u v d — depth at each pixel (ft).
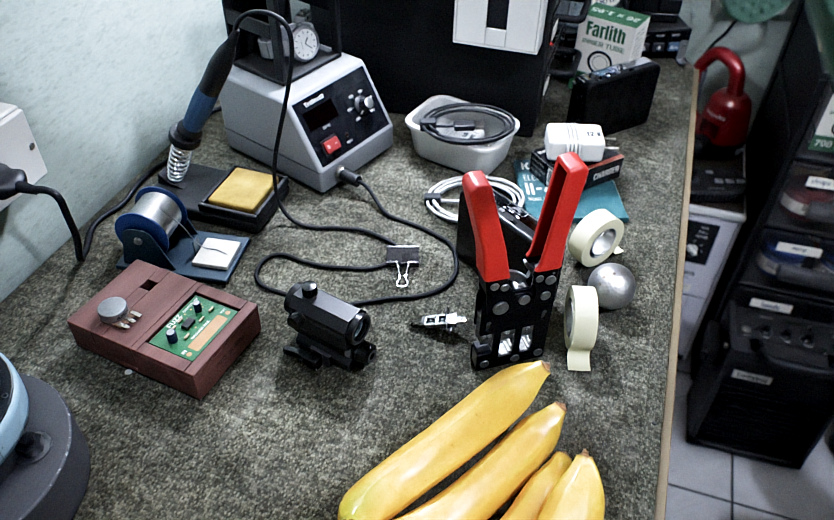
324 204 2.557
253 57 2.625
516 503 1.537
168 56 2.729
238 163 2.745
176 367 1.859
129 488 1.724
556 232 1.695
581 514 1.414
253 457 1.789
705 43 4.943
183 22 2.772
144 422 1.865
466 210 2.188
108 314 1.947
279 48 2.396
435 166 2.736
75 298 2.201
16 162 1.991
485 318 1.849
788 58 4.527
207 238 2.354
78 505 1.679
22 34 2.058
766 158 4.490
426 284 2.254
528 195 2.564
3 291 2.204
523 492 1.545
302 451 1.803
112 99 2.483
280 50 2.402
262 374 1.984
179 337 1.947
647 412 1.897
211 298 2.051
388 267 2.312
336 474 1.755
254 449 1.806
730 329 4.302
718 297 4.981
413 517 1.536
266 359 2.024
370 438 1.832
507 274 1.745
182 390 1.920
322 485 1.733
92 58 2.347
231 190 2.457
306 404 1.910
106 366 2.003
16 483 1.564
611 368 2.006
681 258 2.371
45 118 2.211
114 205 2.547
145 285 2.104
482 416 1.582
